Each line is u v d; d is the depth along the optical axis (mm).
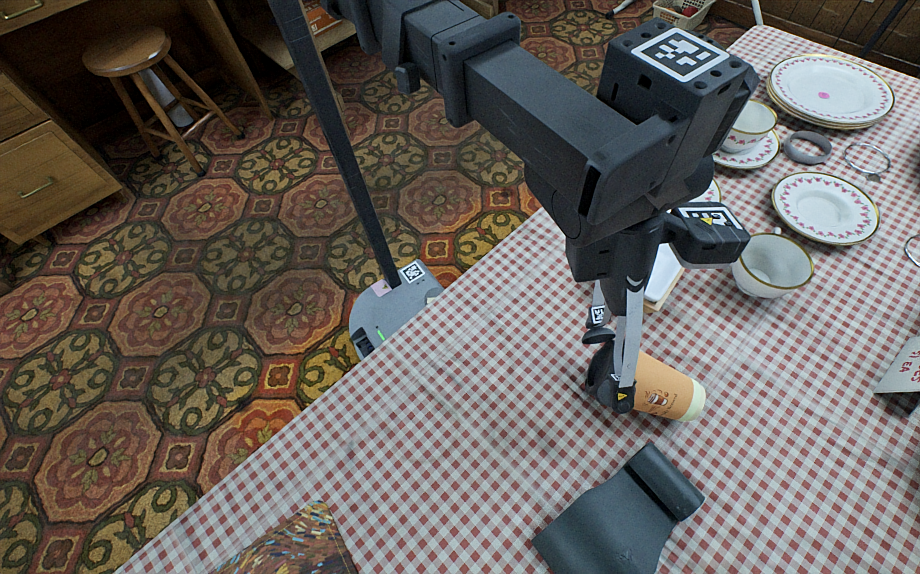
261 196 1751
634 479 456
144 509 1165
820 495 455
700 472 472
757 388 516
